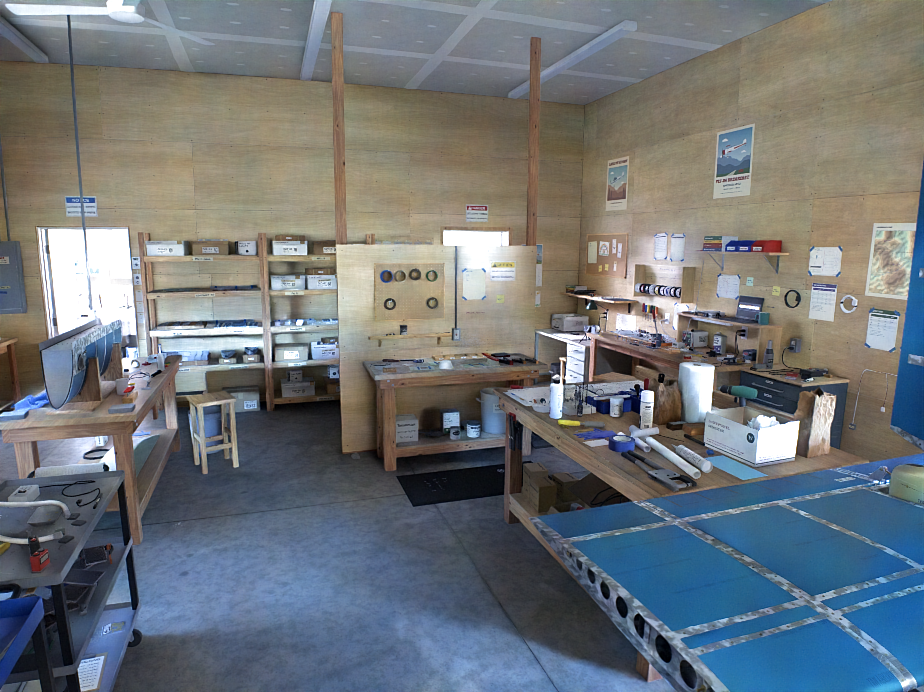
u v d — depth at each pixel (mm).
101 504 2281
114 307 9059
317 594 3096
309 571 3319
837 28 4158
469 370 4813
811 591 1244
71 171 5951
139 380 4245
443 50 5514
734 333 5329
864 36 3966
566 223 7815
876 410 4053
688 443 2800
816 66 4350
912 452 3817
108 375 4130
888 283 3924
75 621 2044
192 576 3241
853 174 4127
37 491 2334
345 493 4390
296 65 5978
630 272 6844
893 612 1168
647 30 4926
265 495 4334
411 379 4728
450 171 7209
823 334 4441
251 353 6532
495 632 2799
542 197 7646
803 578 1296
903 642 1086
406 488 4474
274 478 4657
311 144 6653
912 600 1206
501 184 7442
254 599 3040
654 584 1286
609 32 4822
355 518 3985
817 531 1530
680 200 5941
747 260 5135
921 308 1745
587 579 1414
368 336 5095
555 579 3259
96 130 5960
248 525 3860
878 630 1116
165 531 3753
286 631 2787
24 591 2213
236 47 5404
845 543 1456
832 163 4282
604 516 1685
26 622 1492
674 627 1130
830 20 4206
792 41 4538
